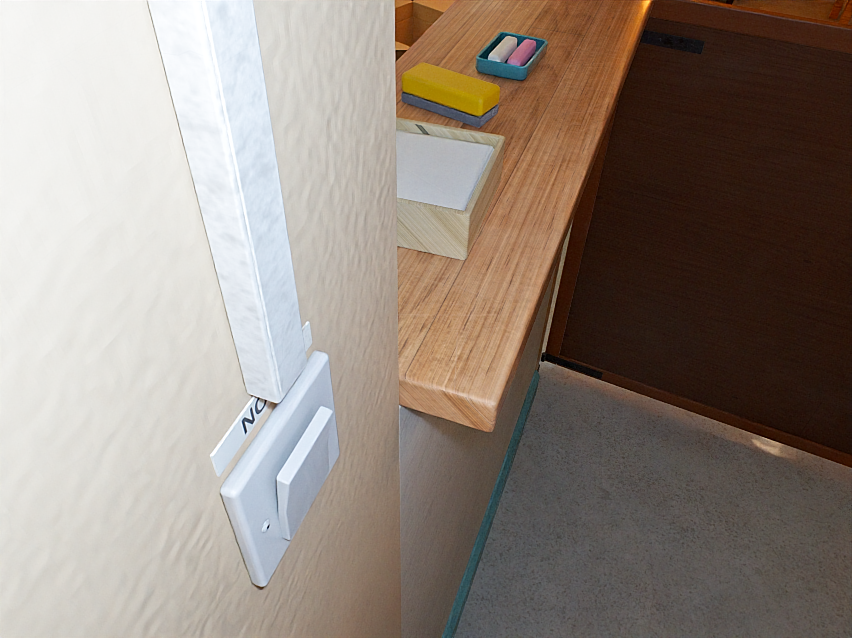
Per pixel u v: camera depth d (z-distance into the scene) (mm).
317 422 318
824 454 1725
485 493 1418
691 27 1244
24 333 162
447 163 639
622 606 1487
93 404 191
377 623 674
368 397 442
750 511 1661
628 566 1554
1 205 147
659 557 1571
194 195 210
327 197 302
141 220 190
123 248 186
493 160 630
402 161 640
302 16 242
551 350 1917
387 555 633
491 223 644
